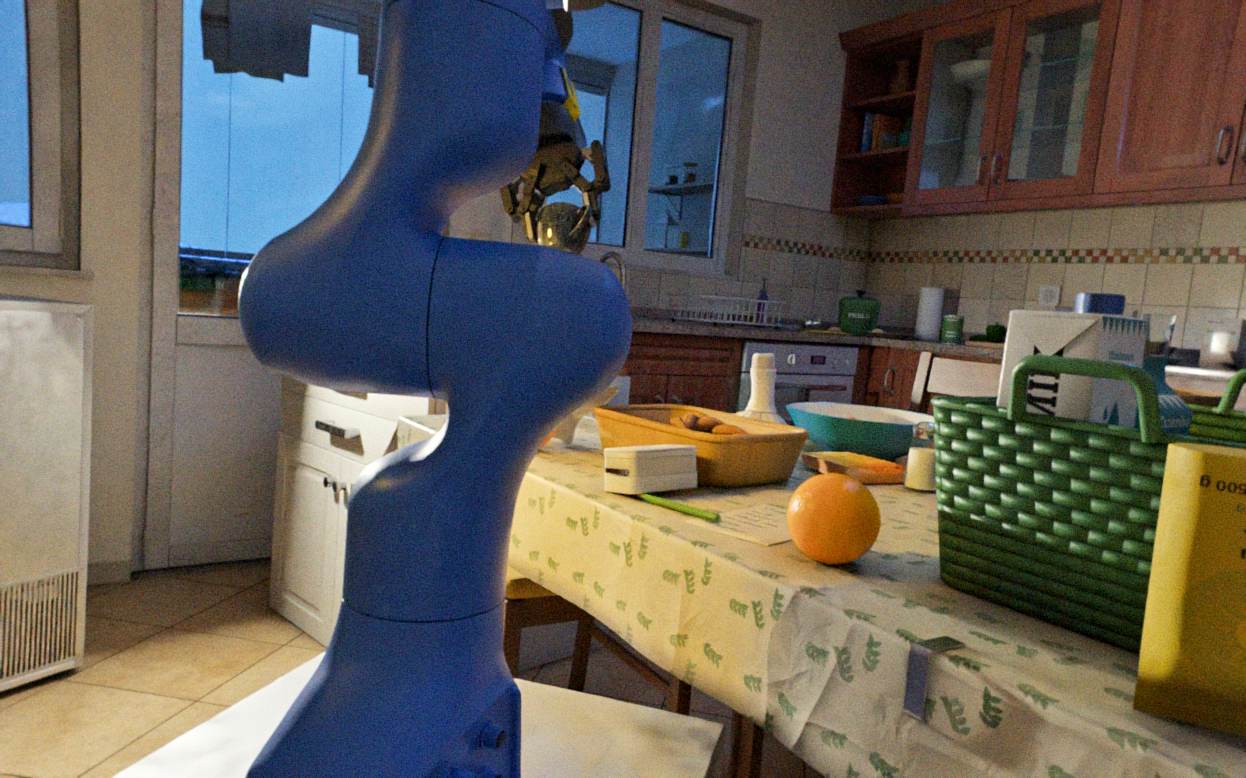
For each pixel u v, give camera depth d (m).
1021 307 3.632
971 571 0.678
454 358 0.545
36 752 1.746
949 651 0.563
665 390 2.995
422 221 0.562
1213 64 2.790
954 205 3.528
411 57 0.549
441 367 0.550
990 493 0.658
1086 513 0.602
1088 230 3.412
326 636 2.293
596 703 0.775
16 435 1.893
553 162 1.063
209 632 2.349
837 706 0.618
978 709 0.534
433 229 0.584
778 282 3.992
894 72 4.165
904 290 4.109
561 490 0.957
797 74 3.900
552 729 0.723
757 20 3.761
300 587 2.403
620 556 0.853
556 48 1.089
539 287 0.546
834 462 1.126
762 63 3.782
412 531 0.553
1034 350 0.663
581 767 0.669
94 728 1.839
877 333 3.565
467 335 0.541
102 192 2.521
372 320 0.538
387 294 0.538
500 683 0.596
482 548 0.573
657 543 0.806
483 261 0.553
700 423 1.126
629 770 0.671
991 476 0.656
